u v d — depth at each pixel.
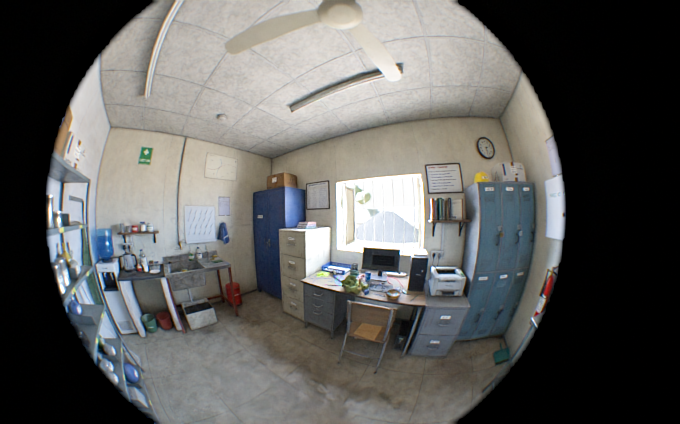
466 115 0.980
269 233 2.474
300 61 0.859
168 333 1.037
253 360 1.062
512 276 0.435
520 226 0.437
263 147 2.603
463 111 0.946
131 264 0.991
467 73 0.432
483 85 0.409
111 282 0.679
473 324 0.648
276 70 0.946
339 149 2.227
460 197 1.212
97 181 0.678
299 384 0.798
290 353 1.227
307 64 0.894
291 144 2.544
